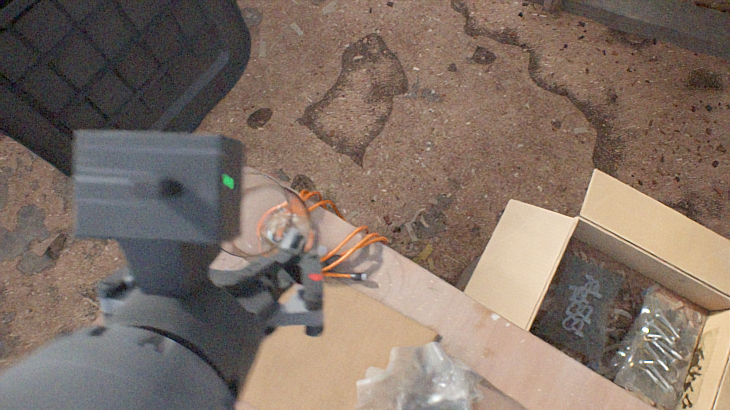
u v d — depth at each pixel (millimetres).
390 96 1691
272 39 1750
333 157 1622
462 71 1723
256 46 1740
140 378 160
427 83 1708
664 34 1729
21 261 1504
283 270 327
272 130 1647
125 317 210
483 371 711
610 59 1734
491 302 854
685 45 1744
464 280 1348
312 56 1732
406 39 1758
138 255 214
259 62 1722
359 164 1616
